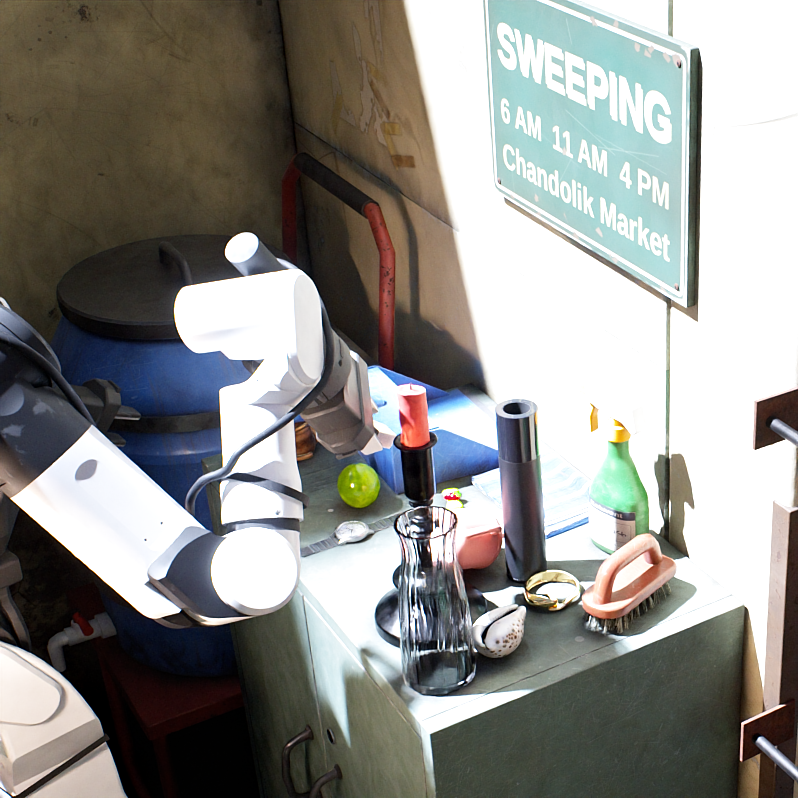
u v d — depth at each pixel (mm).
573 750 1737
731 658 1839
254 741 2303
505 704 1638
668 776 1862
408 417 1612
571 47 1757
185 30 2430
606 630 1755
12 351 1235
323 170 2356
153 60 2420
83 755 1672
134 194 2493
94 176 2441
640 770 1825
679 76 1594
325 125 2494
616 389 1807
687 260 1685
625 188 1748
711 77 1569
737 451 1735
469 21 1973
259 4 2484
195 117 2499
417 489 1656
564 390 2053
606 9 1696
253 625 2092
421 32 2100
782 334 1596
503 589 1821
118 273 2245
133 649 2403
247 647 2160
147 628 2350
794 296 1559
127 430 2152
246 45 2499
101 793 1723
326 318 1446
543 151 1884
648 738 1808
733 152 1575
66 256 2469
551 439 2130
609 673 1718
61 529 1263
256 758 2322
